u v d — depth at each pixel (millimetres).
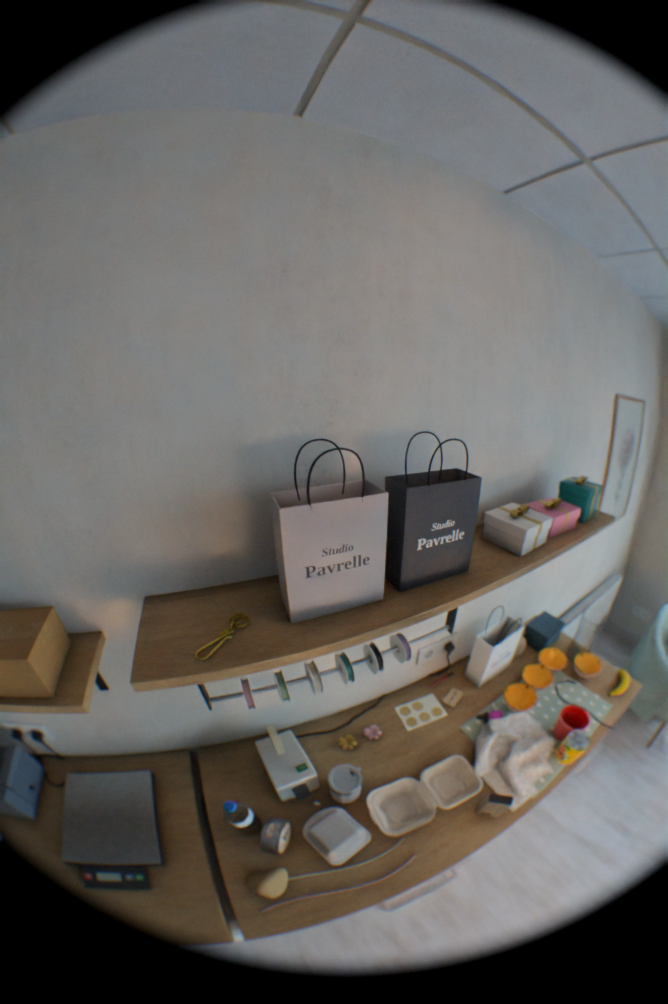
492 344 743
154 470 509
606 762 988
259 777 638
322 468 643
